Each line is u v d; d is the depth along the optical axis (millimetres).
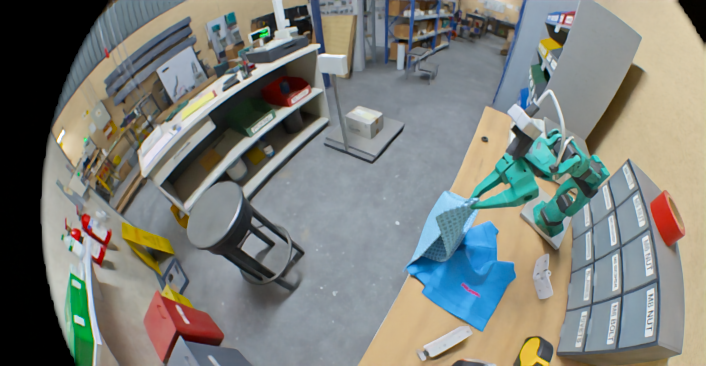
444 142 1996
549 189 556
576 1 569
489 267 387
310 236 1419
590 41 362
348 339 1070
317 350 1018
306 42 1260
